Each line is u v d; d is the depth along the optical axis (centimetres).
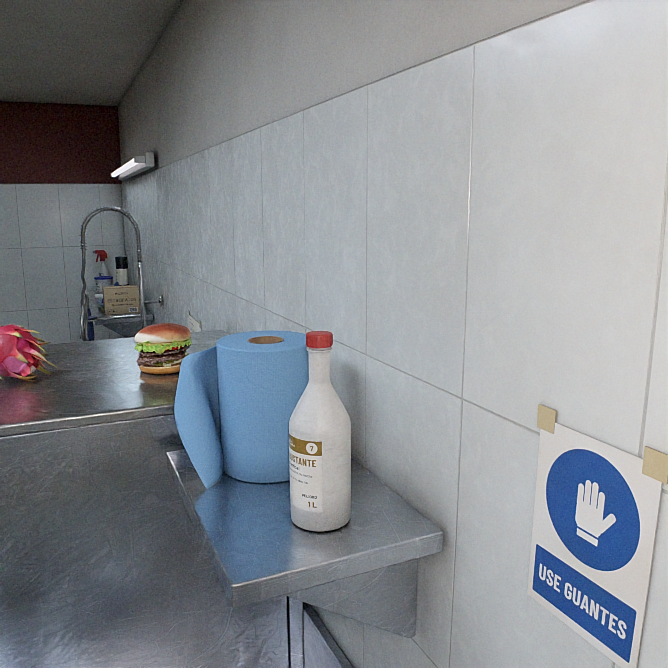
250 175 141.1
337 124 97.3
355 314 97.3
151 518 108.9
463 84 67.3
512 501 66.0
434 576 82.1
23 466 98.0
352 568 72.6
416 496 84.7
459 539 75.9
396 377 87.0
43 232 386.4
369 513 82.4
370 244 90.7
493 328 66.5
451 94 69.5
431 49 73.4
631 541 51.5
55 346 152.0
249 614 121.0
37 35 228.9
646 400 49.5
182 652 116.3
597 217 52.3
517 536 65.7
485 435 69.5
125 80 314.6
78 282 400.8
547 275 58.4
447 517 78.0
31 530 100.3
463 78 67.2
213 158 171.2
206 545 77.2
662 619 49.4
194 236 202.7
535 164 58.5
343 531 77.7
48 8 198.3
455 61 68.2
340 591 79.9
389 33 81.8
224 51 155.2
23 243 382.6
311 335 74.9
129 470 105.6
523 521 64.6
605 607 54.6
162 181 251.6
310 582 70.5
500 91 62.0
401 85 79.0
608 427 53.2
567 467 57.8
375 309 91.0
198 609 116.1
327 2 98.3
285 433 90.6
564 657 60.3
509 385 64.9
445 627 80.6
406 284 82.3
